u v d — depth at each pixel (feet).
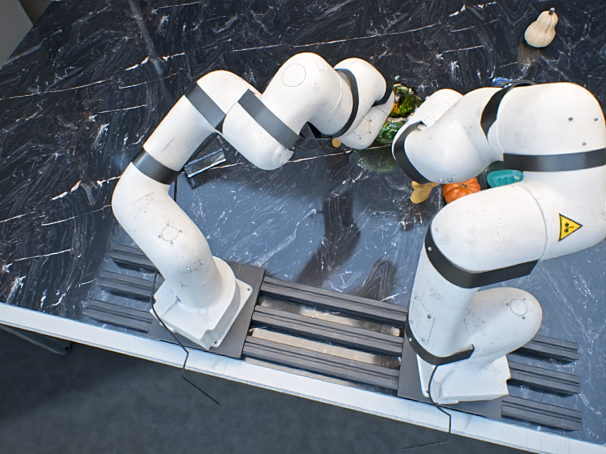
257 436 5.132
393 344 2.746
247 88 2.031
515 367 2.666
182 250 2.003
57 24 4.214
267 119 1.901
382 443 5.101
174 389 5.367
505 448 5.077
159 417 5.222
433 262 1.469
